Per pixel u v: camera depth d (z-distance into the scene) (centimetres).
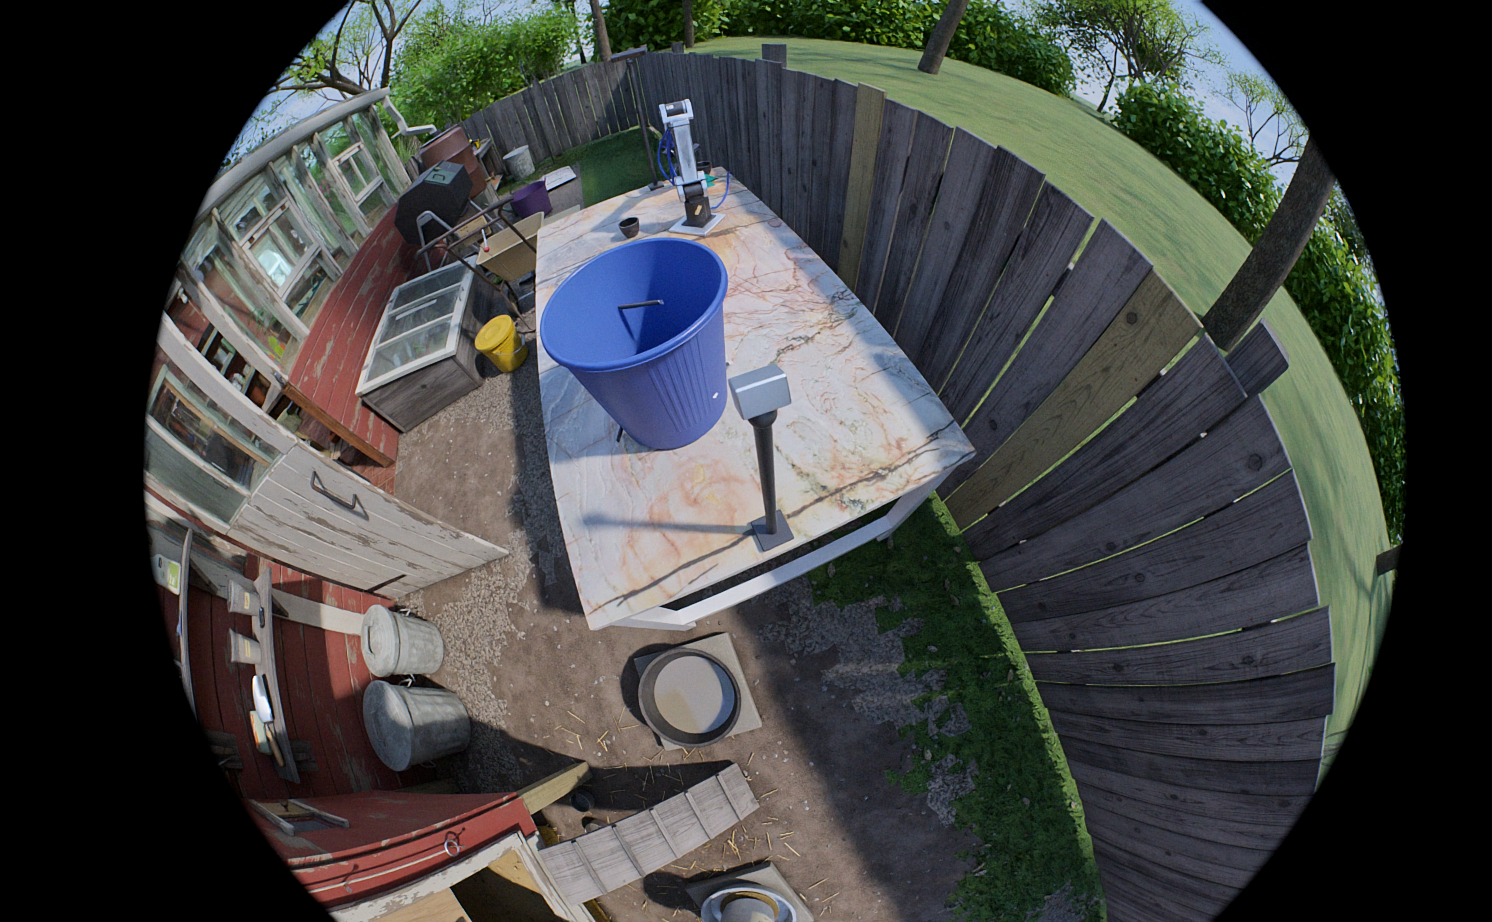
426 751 76.2
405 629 100.7
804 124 109.4
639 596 64.1
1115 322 50.3
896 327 127.8
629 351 77.2
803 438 76.7
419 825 30.7
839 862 89.1
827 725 114.6
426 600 129.4
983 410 101.2
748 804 97.5
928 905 74.3
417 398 158.6
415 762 70.5
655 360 49.0
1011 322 77.5
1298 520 18.9
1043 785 93.6
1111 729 69.9
